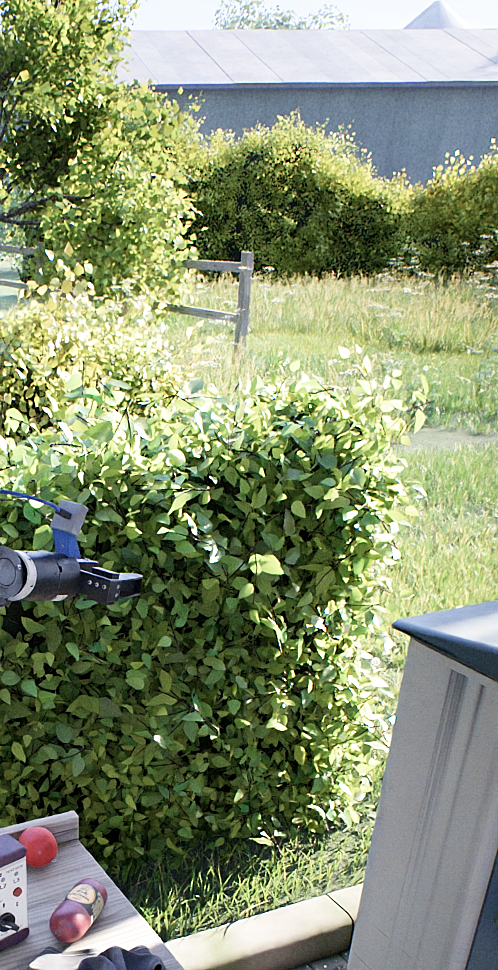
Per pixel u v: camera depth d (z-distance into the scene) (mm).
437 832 1173
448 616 1159
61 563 1154
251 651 2652
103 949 1364
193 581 2438
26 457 2296
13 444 2515
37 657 2356
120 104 12347
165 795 2598
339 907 2630
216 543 2330
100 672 2440
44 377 5295
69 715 2483
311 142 18753
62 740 2414
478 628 1102
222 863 2829
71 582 1165
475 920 1171
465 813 1124
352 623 2697
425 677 1137
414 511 2524
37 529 2182
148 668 2442
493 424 7971
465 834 1131
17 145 12648
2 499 2144
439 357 10779
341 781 2844
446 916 1190
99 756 2508
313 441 2432
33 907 1448
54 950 1351
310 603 2604
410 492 6216
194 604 2449
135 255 11255
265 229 19064
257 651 2605
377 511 2473
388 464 2579
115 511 2307
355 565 2528
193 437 2482
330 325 13460
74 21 10869
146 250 11263
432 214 19085
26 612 2401
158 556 2354
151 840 2805
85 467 2258
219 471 2451
